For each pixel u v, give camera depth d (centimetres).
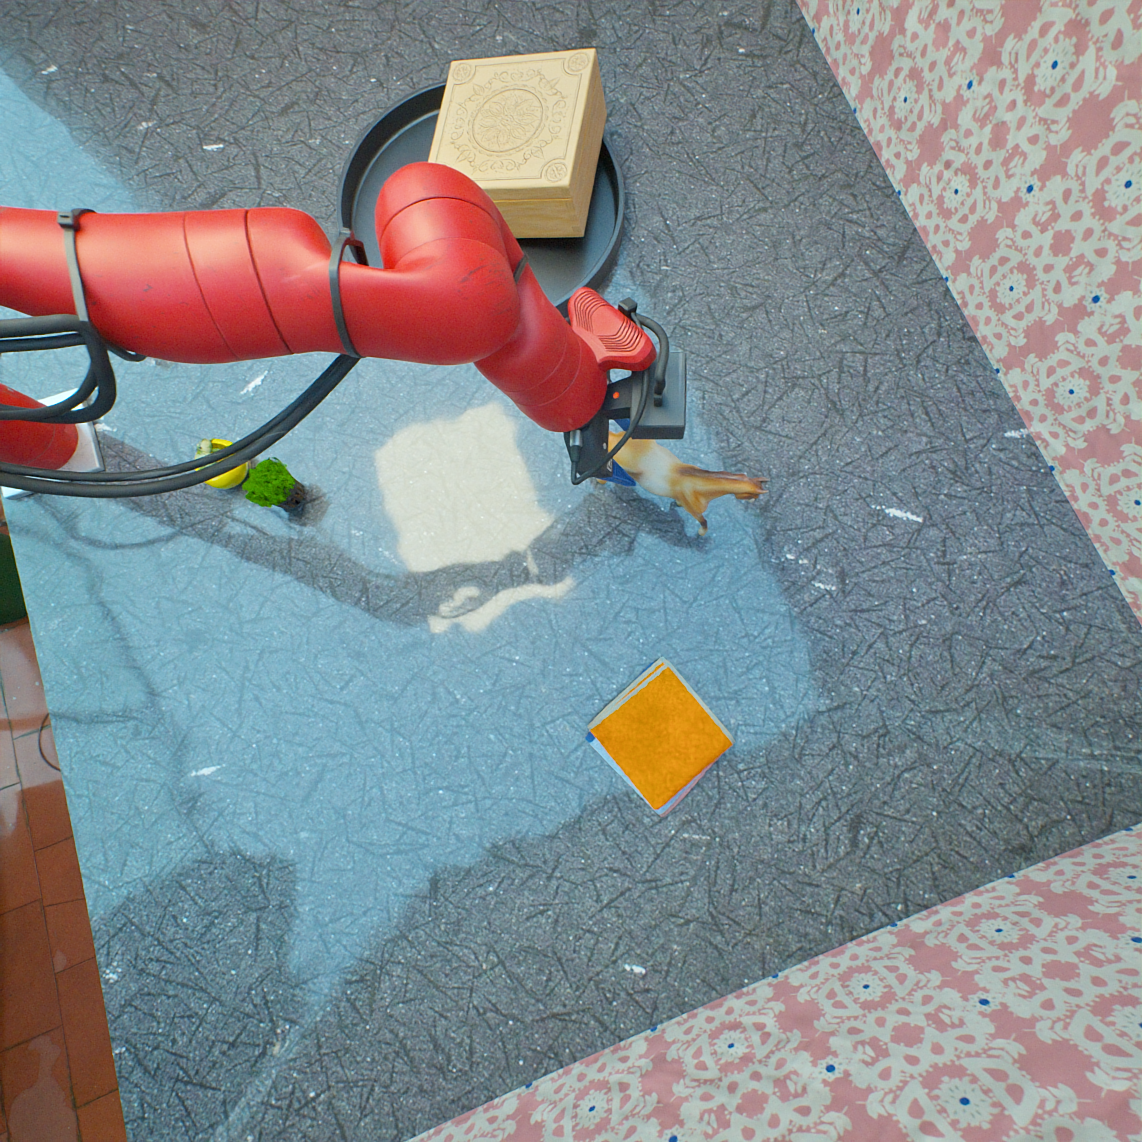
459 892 67.1
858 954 63.4
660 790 66.4
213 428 77.4
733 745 69.8
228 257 27.3
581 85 71.6
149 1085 64.0
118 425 77.6
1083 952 52.9
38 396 78.4
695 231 82.3
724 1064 55.4
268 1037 64.7
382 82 87.0
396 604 73.1
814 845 67.8
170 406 78.0
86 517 75.3
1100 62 56.2
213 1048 64.6
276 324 29.3
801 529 74.5
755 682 71.1
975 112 68.7
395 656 71.9
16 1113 135.3
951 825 68.1
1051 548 73.9
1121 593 72.8
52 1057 137.1
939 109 72.7
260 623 72.8
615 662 71.7
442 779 69.3
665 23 88.6
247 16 89.1
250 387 78.4
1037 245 67.1
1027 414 76.0
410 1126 63.1
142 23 88.8
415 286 28.5
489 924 66.5
